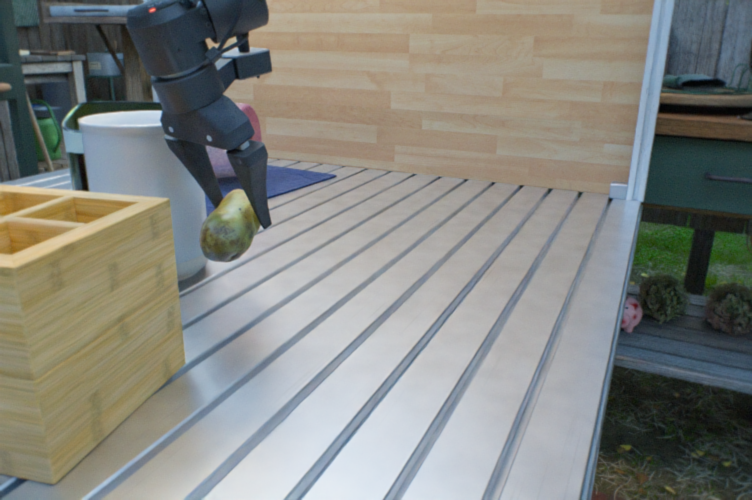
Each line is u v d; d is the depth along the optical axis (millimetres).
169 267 508
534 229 951
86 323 415
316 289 714
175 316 524
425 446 463
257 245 858
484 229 946
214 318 637
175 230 696
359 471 417
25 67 3742
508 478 412
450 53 1217
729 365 1480
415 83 1263
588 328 628
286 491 397
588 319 649
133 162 655
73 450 413
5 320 364
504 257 827
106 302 433
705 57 1712
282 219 980
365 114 1328
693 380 1437
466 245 872
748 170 1245
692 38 1713
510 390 516
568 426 469
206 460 425
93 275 417
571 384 526
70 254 394
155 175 667
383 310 662
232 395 502
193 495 396
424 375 537
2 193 517
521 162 1222
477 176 1267
